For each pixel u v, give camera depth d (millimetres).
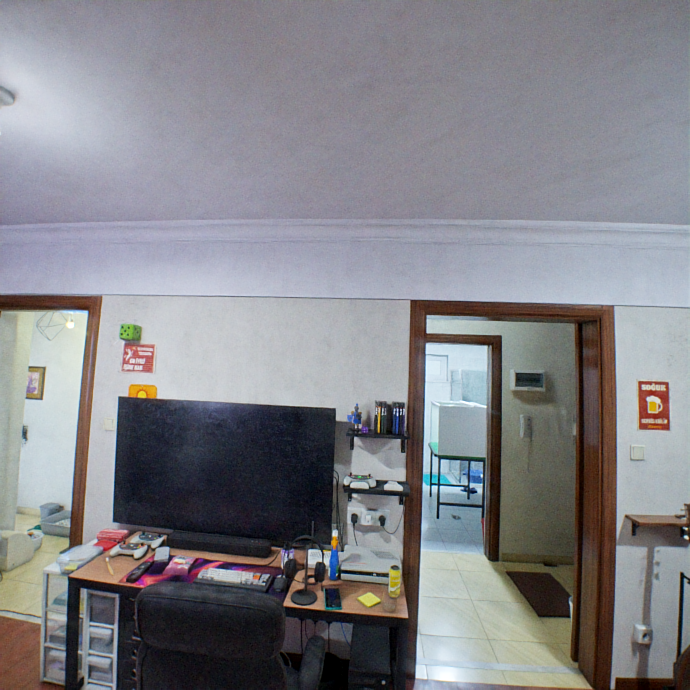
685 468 1964
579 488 2186
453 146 1432
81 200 2008
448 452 4481
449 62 1036
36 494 3891
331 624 2062
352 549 1961
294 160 1579
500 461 3477
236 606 1018
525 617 2550
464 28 924
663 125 1218
